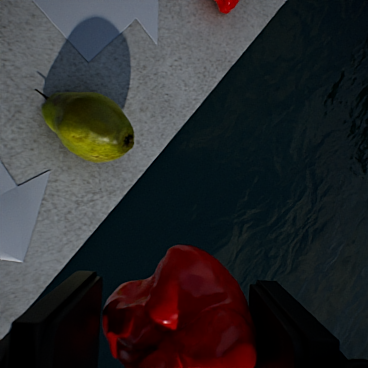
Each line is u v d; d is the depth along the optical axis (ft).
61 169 1.116
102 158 0.996
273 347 0.236
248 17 1.310
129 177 1.209
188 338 0.243
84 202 1.159
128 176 1.207
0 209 1.060
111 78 1.140
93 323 0.294
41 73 1.058
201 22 1.239
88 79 1.113
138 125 1.197
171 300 0.253
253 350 0.238
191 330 0.249
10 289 1.107
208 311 0.255
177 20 1.203
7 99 1.032
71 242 1.161
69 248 1.161
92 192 1.165
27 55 1.037
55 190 1.118
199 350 0.225
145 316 0.261
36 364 0.194
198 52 1.249
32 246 1.114
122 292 0.322
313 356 0.192
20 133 1.057
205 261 0.272
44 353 0.198
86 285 0.283
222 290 0.267
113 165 1.181
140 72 1.176
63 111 0.924
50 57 1.062
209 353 0.221
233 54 1.306
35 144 1.077
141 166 1.221
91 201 1.168
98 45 1.108
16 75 1.033
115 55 1.136
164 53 1.200
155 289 0.263
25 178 1.079
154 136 1.225
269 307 0.251
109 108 0.929
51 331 0.201
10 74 1.026
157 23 1.173
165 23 1.188
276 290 0.281
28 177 1.082
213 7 1.249
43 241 1.125
